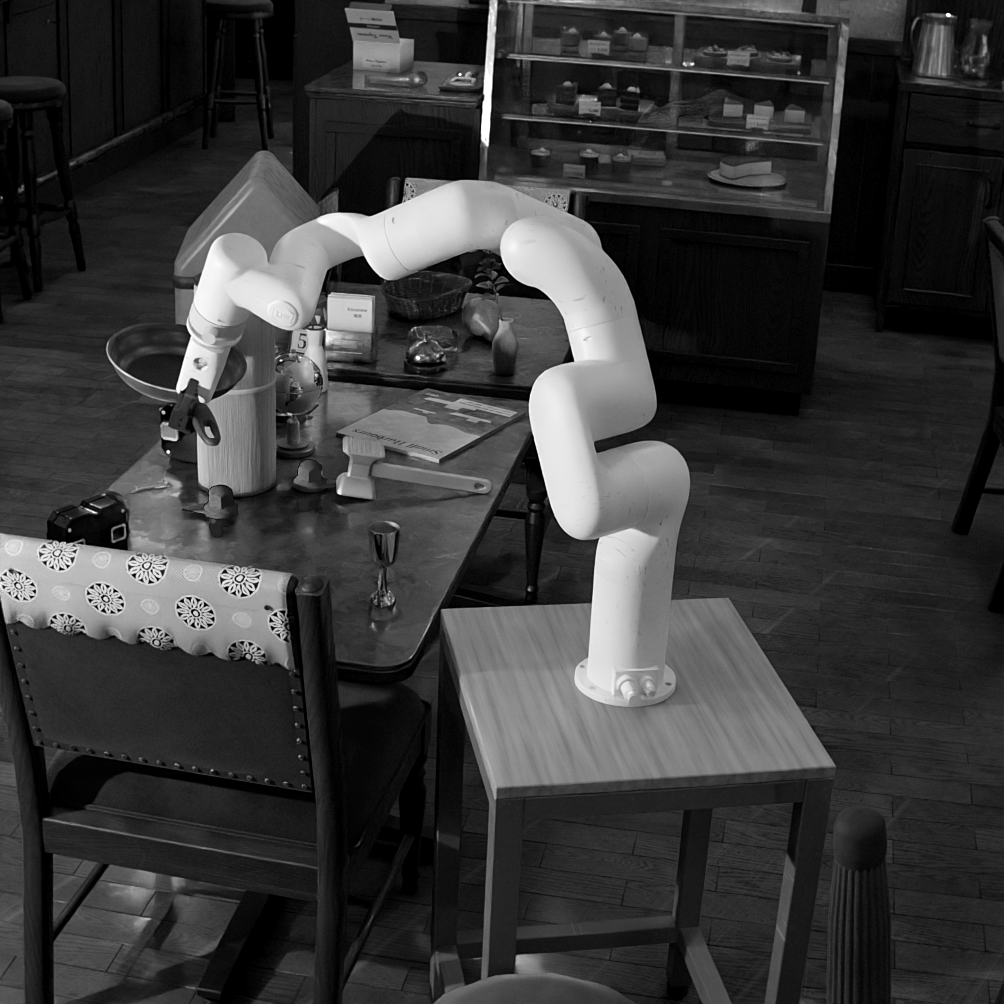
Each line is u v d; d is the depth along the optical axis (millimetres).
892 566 4141
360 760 2488
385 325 3586
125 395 5017
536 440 2024
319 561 2530
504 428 3062
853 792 3207
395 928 2778
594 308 2018
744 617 3861
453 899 2495
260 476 2738
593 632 2131
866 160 6146
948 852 3030
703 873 2551
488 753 2006
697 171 5207
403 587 2463
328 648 2135
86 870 2879
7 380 5101
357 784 2443
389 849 2983
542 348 3487
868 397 5268
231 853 2362
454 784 2417
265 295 2182
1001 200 5635
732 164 5051
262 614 2106
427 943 2746
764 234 4863
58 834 2416
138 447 4647
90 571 2131
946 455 4843
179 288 3923
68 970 2633
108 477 4449
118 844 2399
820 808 2028
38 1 6687
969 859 3011
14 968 2628
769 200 4859
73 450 4610
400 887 2882
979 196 5644
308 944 2729
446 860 2466
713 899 2884
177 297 3939
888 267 5811
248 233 3884
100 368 5228
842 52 4687
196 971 2651
